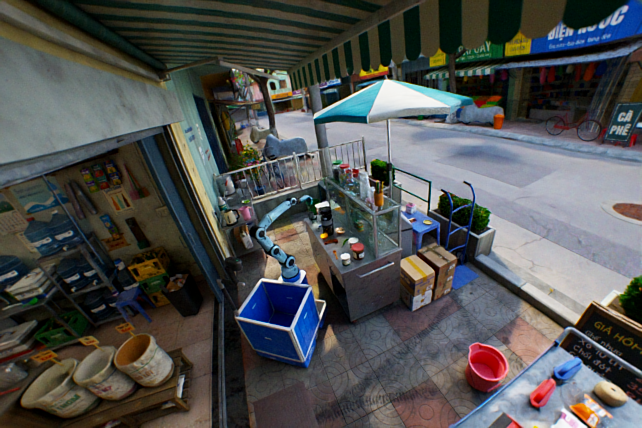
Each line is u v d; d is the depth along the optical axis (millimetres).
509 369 1693
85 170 2295
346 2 898
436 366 1868
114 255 2815
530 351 1769
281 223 4649
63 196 2333
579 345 1286
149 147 2098
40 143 502
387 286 2266
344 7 948
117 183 2474
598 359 1195
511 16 516
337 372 1983
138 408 1584
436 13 719
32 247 2382
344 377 1934
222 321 2679
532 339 1854
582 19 400
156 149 2266
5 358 2266
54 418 1501
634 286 1458
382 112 2289
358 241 2315
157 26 1164
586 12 392
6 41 483
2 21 639
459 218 2961
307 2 919
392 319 2379
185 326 2673
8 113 440
